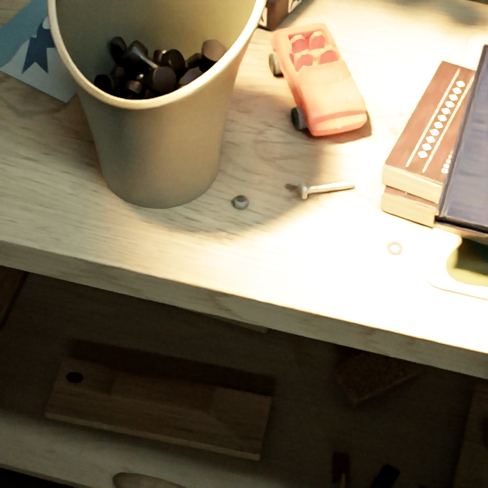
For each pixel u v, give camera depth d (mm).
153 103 670
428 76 874
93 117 713
